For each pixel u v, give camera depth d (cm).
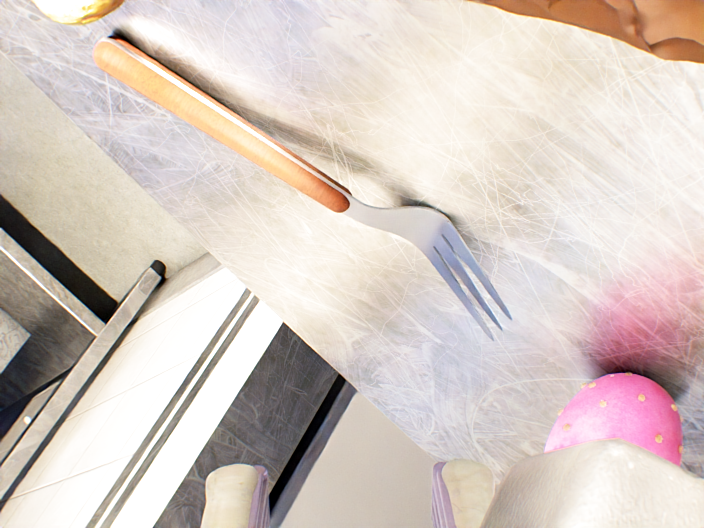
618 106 33.8
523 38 33.7
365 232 43.9
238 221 47.1
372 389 51.9
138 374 181.9
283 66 39.2
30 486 184.0
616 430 38.9
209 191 46.5
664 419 39.7
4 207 236.0
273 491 143.2
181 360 165.3
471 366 47.1
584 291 40.6
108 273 235.3
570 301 41.4
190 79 42.0
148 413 157.0
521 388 46.7
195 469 123.3
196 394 143.9
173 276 221.9
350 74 38.1
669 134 33.7
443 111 37.4
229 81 41.1
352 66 37.8
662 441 39.0
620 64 32.7
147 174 47.7
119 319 211.4
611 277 39.4
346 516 145.2
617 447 7.5
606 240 38.2
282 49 38.7
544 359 44.6
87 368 203.7
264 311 149.0
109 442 162.5
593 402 40.2
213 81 41.5
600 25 24.4
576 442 39.2
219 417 129.1
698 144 33.4
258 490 22.2
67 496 158.1
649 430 39.0
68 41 43.6
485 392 48.0
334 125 40.3
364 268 45.6
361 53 37.1
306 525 140.8
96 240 227.9
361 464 149.6
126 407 170.8
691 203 35.2
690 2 23.0
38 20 43.4
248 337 145.5
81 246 232.5
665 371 41.7
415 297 45.4
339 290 47.4
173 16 39.9
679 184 34.9
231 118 41.1
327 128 40.6
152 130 45.3
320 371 138.9
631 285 39.2
